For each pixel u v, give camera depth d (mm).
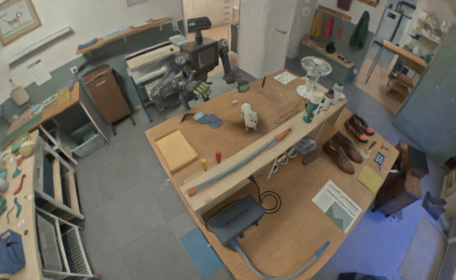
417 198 1250
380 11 2129
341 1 2497
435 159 2071
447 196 1575
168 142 1258
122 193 1920
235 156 870
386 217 1647
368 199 967
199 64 1398
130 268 1417
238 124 1366
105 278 1315
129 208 1813
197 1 4281
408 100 2262
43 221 1078
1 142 1233
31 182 1037
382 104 2981
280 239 862
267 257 807
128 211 1791
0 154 1156
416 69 2424
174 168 1129
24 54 1190
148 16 1976
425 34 2528
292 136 945
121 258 1468
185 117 1374
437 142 1935
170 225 1724
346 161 1097
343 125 1368
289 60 3822
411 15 4016
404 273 1221
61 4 1230
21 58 1239
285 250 824
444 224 1411
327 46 3122
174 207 1849
